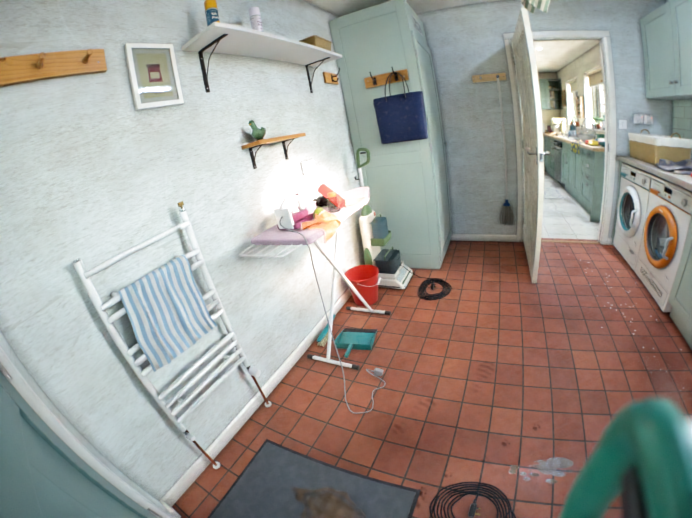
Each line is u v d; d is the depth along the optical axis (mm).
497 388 1269
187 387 1001
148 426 887
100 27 611
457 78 2295
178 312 962
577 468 761
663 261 1246
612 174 1966
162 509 751
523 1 837
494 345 1547
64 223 651
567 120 4813
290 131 1651
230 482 1023
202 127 1109
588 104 3585
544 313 1670
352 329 1979
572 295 1745
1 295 470
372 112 2165
